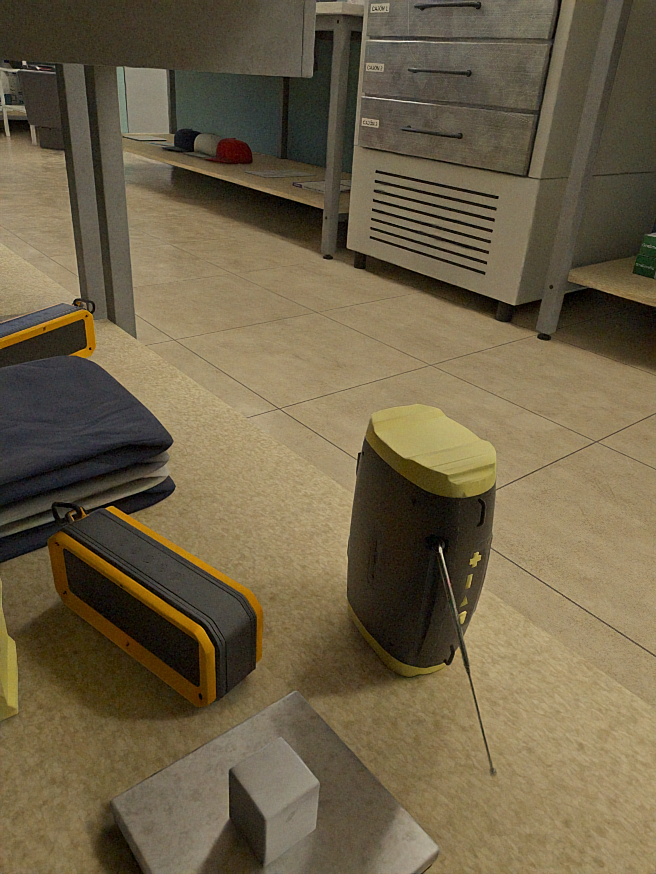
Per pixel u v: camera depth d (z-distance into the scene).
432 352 1.717
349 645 0.584
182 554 0.553
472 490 0.468
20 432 0.726
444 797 0.466
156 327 1.752
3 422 0.739
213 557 0.676
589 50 1.665
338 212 2.425
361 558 0.558
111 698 0.521
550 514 1.103
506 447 1.296
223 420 0.936
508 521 1.078
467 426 1.364
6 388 0.809
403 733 0.510
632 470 1.248
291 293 2.087
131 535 0.566
